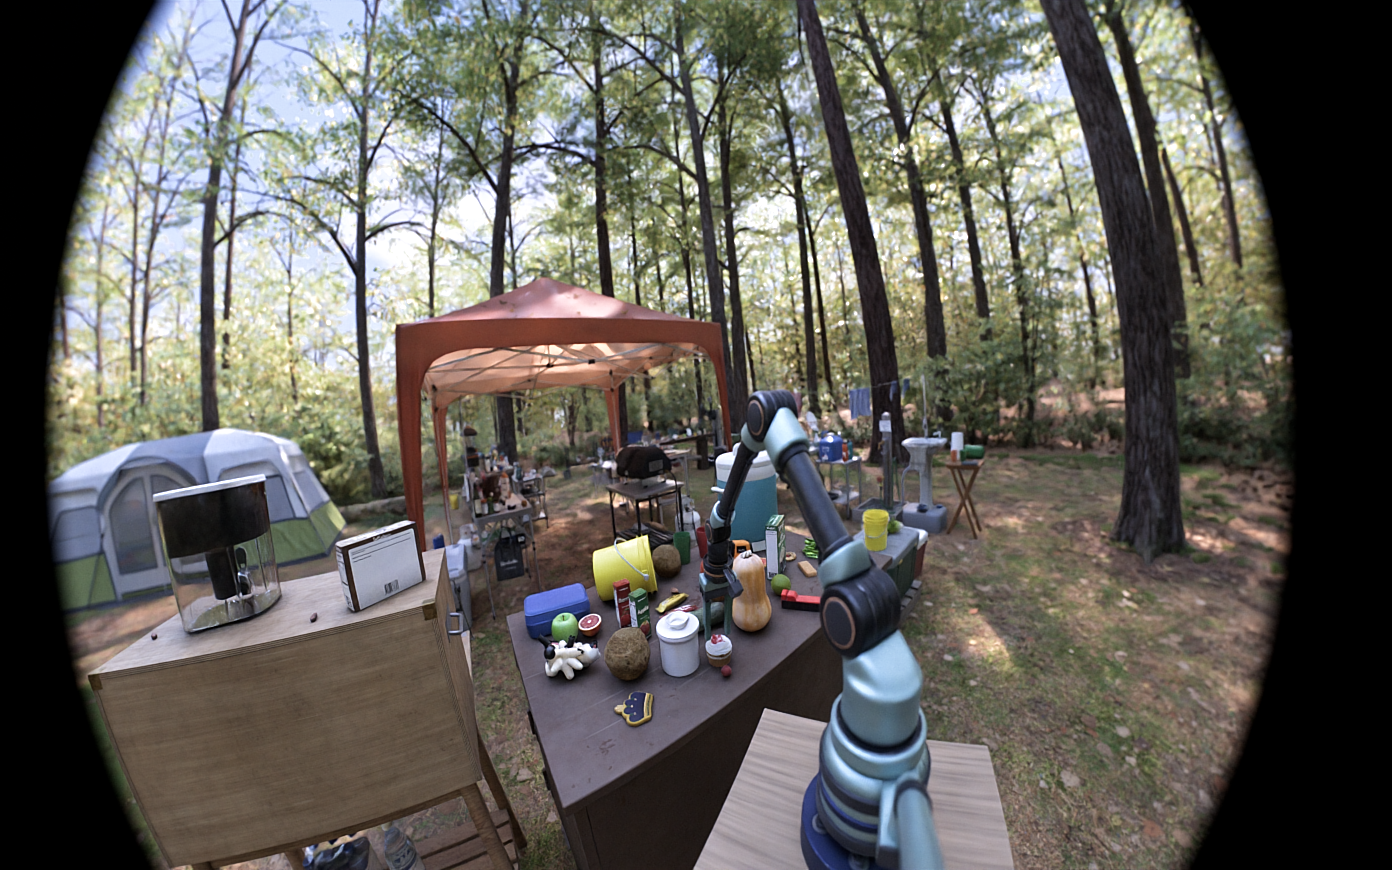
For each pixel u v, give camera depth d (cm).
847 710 32.8
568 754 56.9
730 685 71.5
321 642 48.9
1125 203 154.4
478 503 274.5
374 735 53.1
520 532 303.9
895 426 631.3
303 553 421.2
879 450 655.6
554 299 348.5
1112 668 105.2
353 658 52.3
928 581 242.9
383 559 63.8
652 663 82.3
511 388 519.8
